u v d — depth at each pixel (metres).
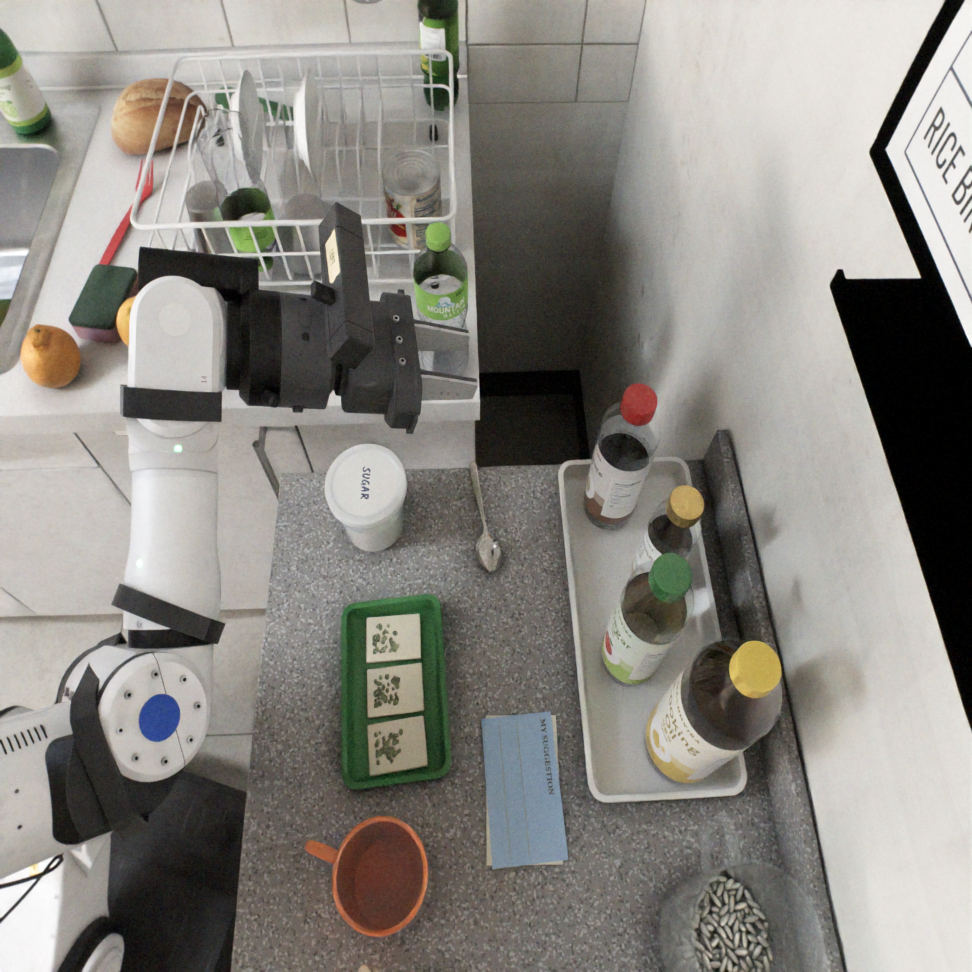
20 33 1.144
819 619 0.640
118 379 0.928
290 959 0.642
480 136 1.343
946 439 0.406
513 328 1.770
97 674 0.503
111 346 0.952
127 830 0.475
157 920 1.246
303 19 1.150
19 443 1.021
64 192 1.080
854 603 0.580
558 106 1.301
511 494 0.863
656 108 1.119
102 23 1.134
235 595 1.498
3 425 0.916
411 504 0.854
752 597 0.747
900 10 0.494
